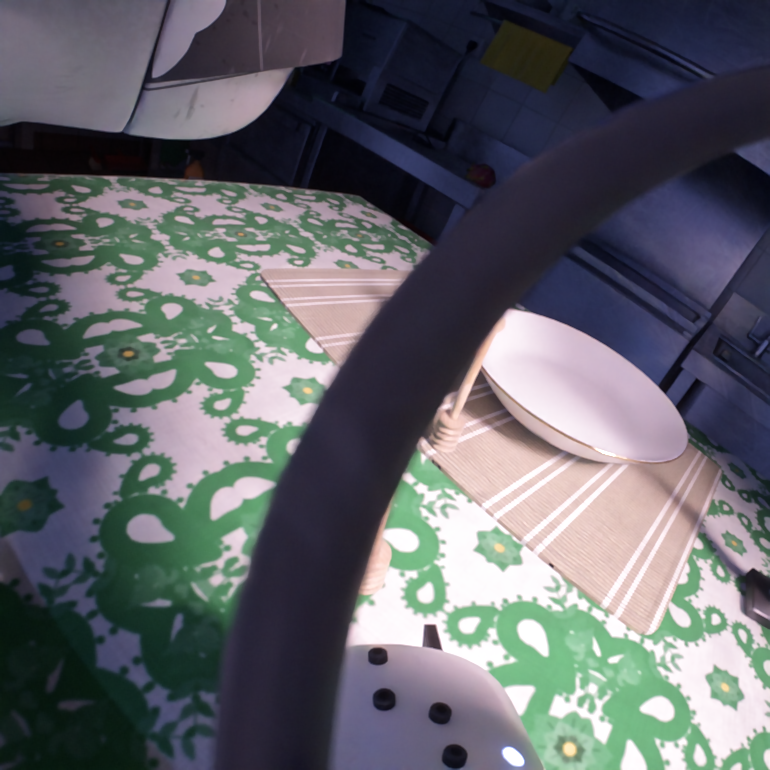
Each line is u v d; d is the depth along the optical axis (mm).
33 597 64
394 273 445
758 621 342
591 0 1217
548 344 485
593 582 273
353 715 63
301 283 315
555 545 280
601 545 308
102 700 67
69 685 60
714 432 1084
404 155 903
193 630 108
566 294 1005
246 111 67
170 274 212
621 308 994
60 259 138
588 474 371
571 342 507
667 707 227
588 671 219
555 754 169
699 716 233
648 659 250
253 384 213
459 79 1409
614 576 289
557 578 263
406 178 1489
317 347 278
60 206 154
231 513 152
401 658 84
